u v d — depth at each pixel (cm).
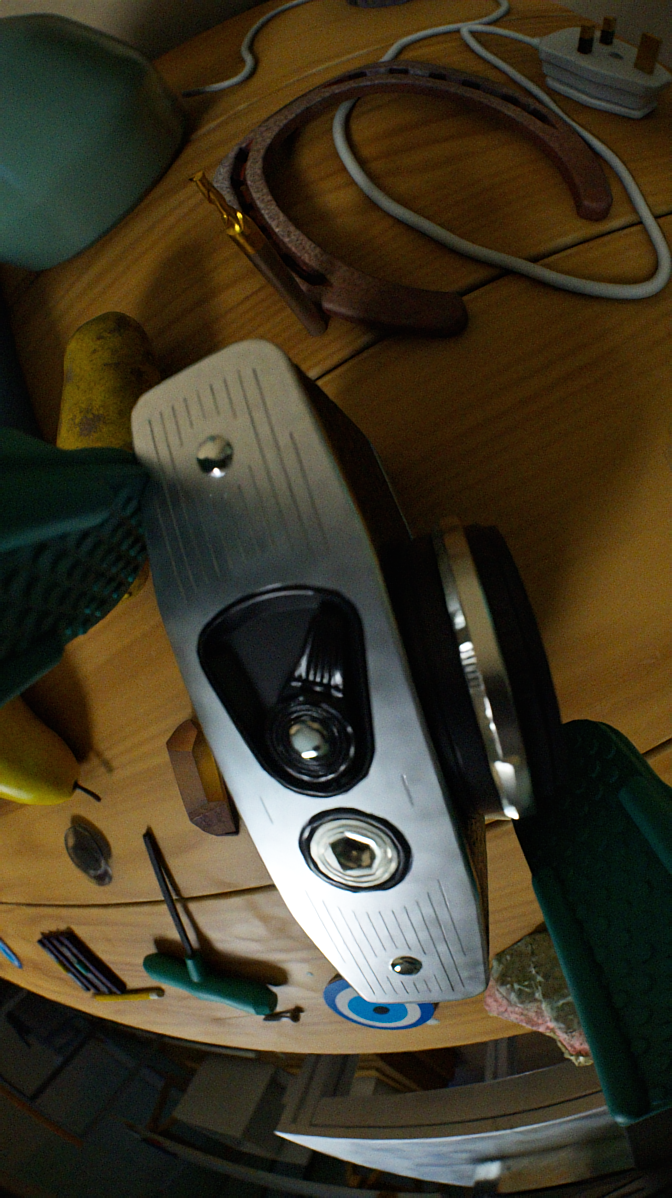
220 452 5.2
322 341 12.7
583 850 5.9
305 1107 21.0
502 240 11.0
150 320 13.9
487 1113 14.9
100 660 16.2
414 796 5.4
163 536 5.7
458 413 12.2
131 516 5.8
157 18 8.5
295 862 6.0
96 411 10.9
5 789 13.7
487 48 8.9
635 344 10.6
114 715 16.5
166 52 12.4
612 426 11.2
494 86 8.6
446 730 5.4
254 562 5.4
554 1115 12.1
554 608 12.3
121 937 19.8
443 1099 17.9
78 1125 88.8
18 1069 98.1
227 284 13.1
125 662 15.9
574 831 6.3
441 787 5.3
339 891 5.9
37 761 14.7
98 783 17.4
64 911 21.1
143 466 5.6
